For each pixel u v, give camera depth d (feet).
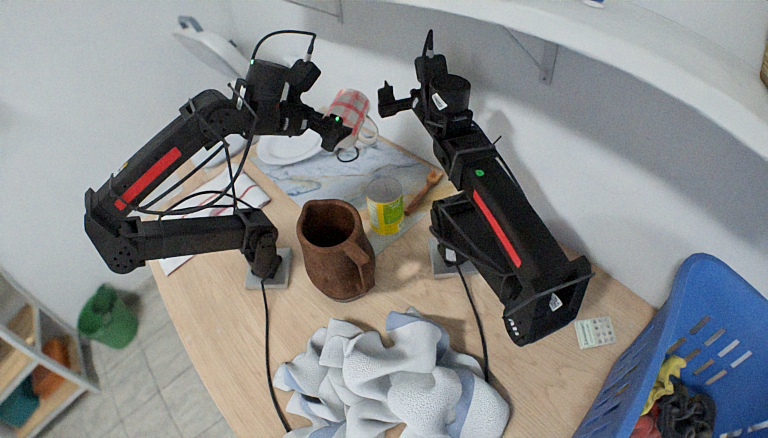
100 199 1.103
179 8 3.503
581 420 1.434
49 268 3.568
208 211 2.660
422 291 2.089
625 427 0.732
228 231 1.723
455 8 0.809
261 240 1.877
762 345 0.884
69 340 4.070
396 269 2.210
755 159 0.879
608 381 1.459
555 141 1.862
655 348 0.895
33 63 2.191
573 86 1.556
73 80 2.833
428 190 2.673
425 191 2.588
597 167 1.722
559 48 1.480
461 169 1.472
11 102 2.139
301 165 2.988
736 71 0.556
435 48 2.116
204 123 1.280
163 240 1.433
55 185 3.249
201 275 2.241
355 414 1.404
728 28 0.707
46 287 3.595
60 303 3.922
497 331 1.868
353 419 1.381
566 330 1.816
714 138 1.041
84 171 3.590
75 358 3.849
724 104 0.414
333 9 2.579
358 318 1.989
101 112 3.424
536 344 1.784
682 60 0.504
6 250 2.751
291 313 2.026
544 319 1.142
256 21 3.703
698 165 1.183
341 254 1.673
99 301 4.324
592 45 0.600
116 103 3.553
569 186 1.963
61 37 2.364
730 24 0.687
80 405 3.699
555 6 0.697
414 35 2.169
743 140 0.409
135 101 3.783
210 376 1.732
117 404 3.872
